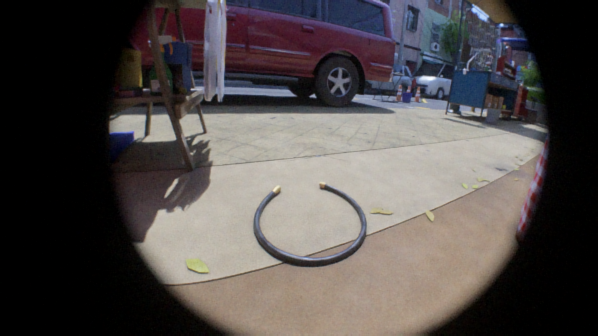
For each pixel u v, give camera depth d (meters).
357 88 2.976
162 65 0.574
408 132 1.631
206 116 1.609
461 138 1.584
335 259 0.381
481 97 2.775
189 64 0.850
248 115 1.785
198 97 0.965
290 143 1.099
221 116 1.653
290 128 1.436
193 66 1.993
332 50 2.591
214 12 0.584
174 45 0.758
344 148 1.090
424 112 3.290
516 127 2.712
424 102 6.113
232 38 2.043
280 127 1.441
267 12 2.154
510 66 3.808
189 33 1.840
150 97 0.608
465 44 3.256
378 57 2.960
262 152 0.933
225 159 0.817
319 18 2.471
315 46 2.483
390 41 3.021
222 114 1.740
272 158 0.873
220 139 1.064
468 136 1.690
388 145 1.216
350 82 2.902
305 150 1.008
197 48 1.911
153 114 1.536
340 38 2.610
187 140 0.998
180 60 0.795
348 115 2.260
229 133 1.189
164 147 0.871
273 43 2.251
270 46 2.247
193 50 1.912
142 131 1.067
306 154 0.954
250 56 2.194
